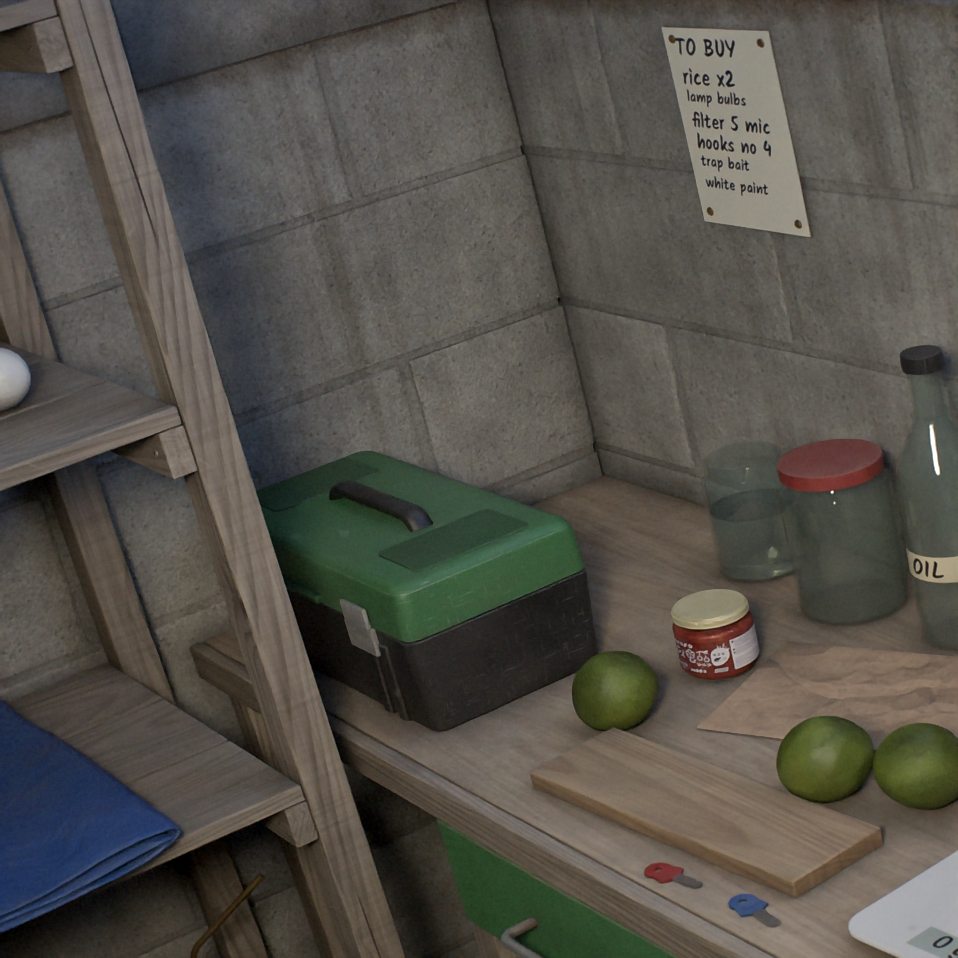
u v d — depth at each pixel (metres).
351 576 1.864
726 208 1.988
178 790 1.815
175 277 1.613
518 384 2.295
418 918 2.396
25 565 2.042
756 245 1.981
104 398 1.700
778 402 2.060
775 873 1.517
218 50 2.019
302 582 1.954
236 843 2.242
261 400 2.136
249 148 2.062
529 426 2.315
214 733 1.907
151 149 1.577
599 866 1.607
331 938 2.272
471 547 1.852
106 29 1.533
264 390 2.135
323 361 2.163
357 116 2.116
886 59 1.722
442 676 1.844
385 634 1.849
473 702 1.871
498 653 1.870
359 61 2.102
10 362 1.696
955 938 1.391
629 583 2.090
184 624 2.150
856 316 1.905
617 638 1.978
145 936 2.210
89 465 2.005
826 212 1.876
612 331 2.247
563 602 1.893
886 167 1.781
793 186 1.892
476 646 1.854
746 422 2.119
